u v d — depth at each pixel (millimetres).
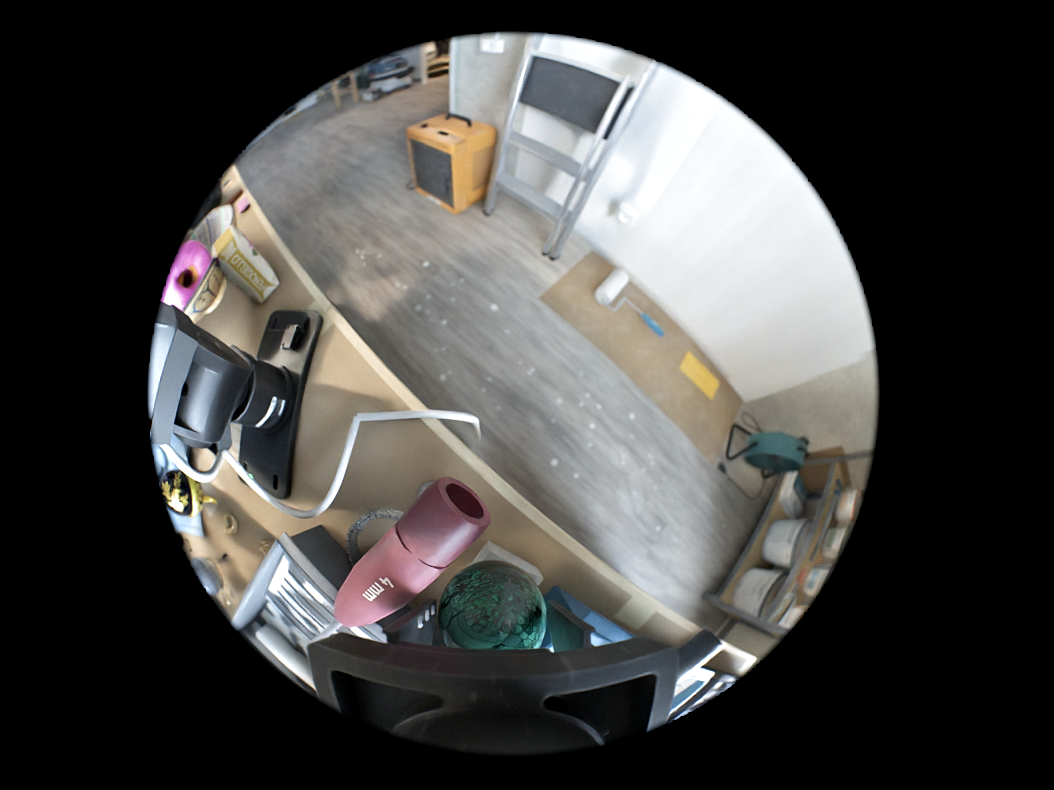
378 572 107
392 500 219
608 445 1069
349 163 1261
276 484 202
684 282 1023
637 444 1082
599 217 1081
